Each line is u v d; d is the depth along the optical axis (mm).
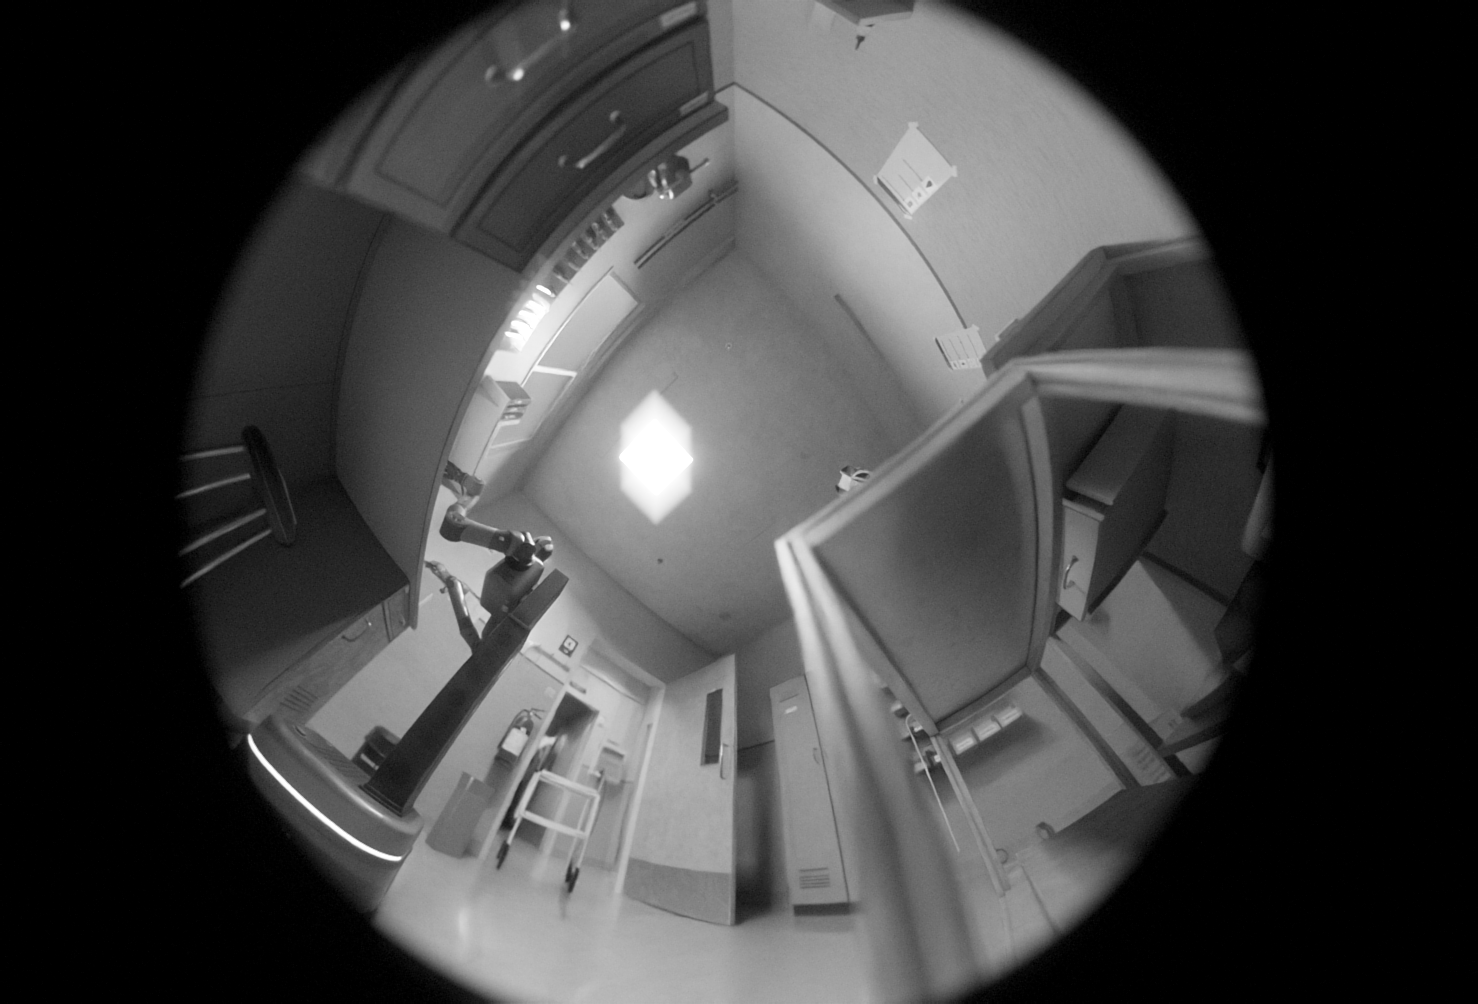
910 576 357
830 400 2330
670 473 2644
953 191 359
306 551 304
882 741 98
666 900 629
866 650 370
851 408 2346
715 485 2691
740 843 1272
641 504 2796
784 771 1402
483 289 320
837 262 1124
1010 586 371
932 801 850
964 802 348
